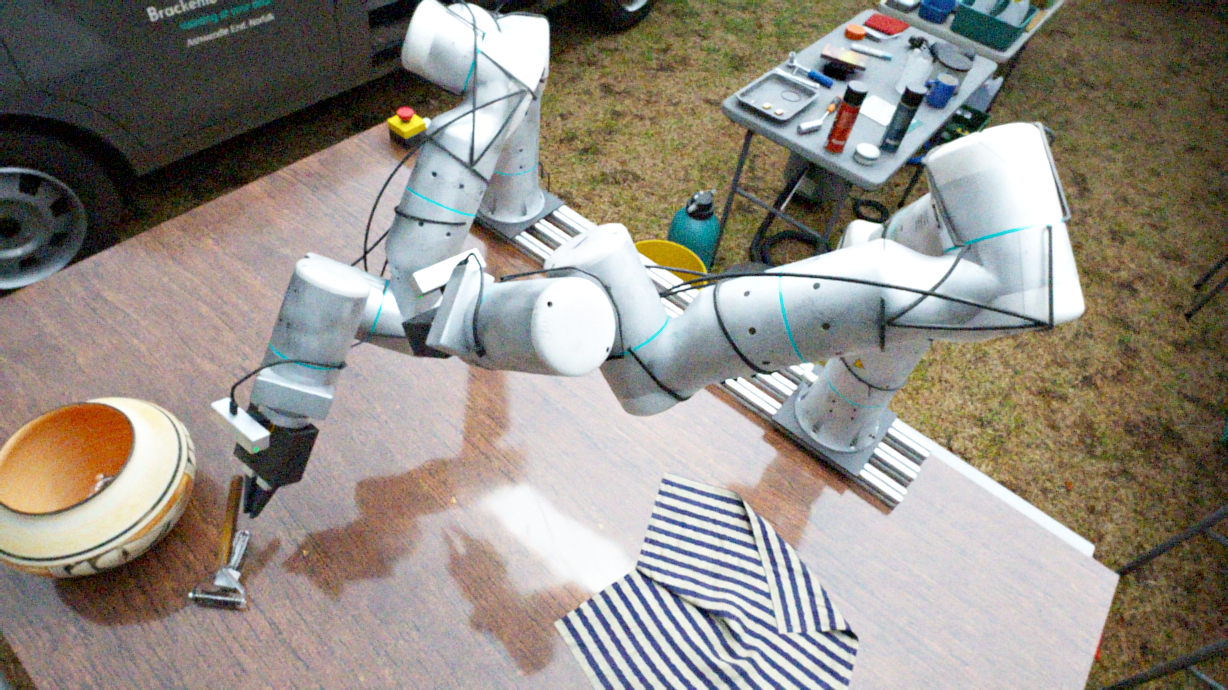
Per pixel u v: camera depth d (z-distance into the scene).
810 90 2.402
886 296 0.614
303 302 0.853
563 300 0.647
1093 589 1.164
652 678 0.995
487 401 1.273
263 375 0.860
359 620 1.002
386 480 1.149
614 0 3.889
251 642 0.966
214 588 1.006
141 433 0.971
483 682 0.968
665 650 1.023
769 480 1.233
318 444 1.177
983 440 2.470
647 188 3.193
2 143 1.991
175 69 2.240
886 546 1.174
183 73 2.268
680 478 1.214
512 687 0.968
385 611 1.014
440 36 0.893
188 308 1.333
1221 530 2.335
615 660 1.006
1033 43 4.785
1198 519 2.352
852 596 1.110
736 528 1.164
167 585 1.001
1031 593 1.147
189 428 1.168
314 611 1.003
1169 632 2.072
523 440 1.229
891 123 2.179
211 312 1.333
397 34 2.937
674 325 0.751
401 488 1.143
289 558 1.048
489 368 0.777
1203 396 2.741
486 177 0.965
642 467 1.221
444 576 1.058
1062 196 0.595
